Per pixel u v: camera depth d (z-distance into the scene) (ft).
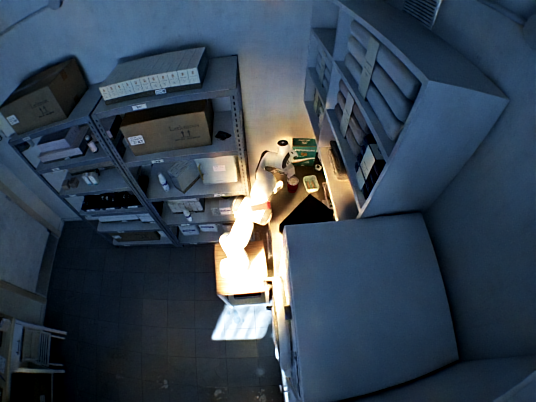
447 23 1.815
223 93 3.735
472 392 1.005
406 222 2.764
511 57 1.184
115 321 7.078
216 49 4.264
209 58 4.386
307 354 2.037
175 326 7.159
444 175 2.242
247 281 5.743
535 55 0.943
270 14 3.717
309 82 5.037
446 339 1.957
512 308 1.378
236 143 4.714
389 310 2.218
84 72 4.015
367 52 2.199
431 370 1.798
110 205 6.534
